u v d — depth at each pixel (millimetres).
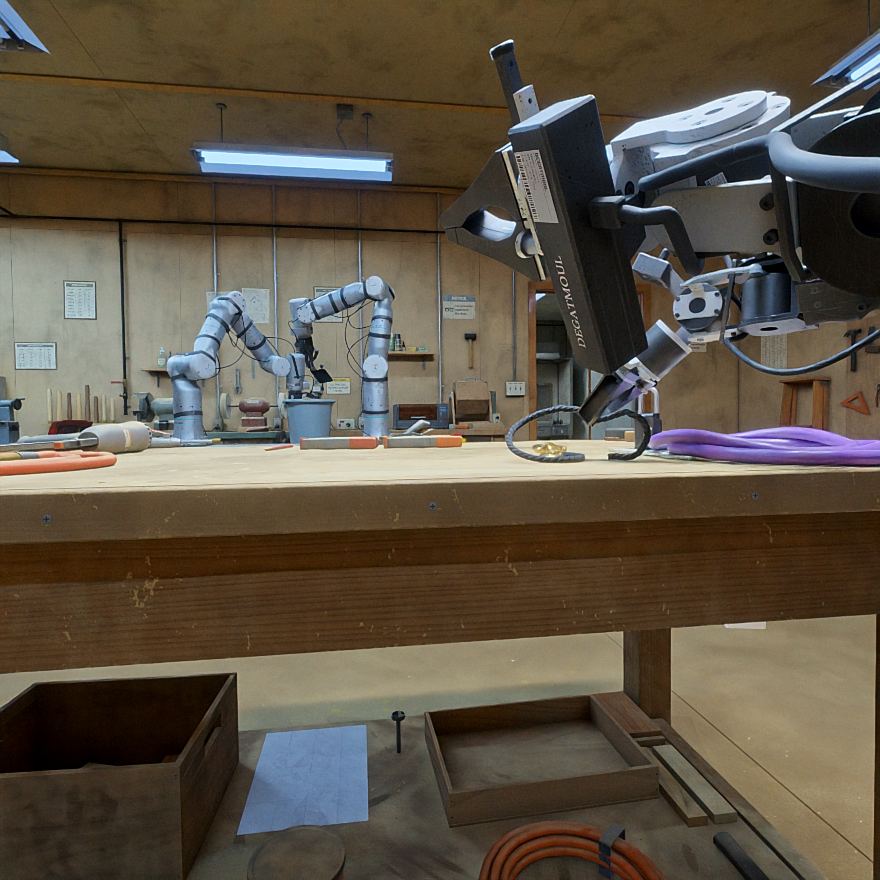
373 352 2815
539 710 1360
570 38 2906
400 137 3893
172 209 4440
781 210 208
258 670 2081
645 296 5012
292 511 503
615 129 3820
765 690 1882
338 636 594
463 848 977
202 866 942
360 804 1092
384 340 2805
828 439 790
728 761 1494
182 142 3928
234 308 2733
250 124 3702
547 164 233
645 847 974
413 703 1822
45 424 4241
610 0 2646
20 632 549
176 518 489
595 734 1316
